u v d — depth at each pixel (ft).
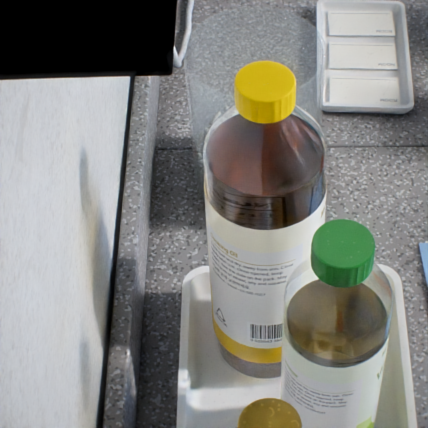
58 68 1.141
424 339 2.538
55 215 1.792
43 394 1.659
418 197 2.835
